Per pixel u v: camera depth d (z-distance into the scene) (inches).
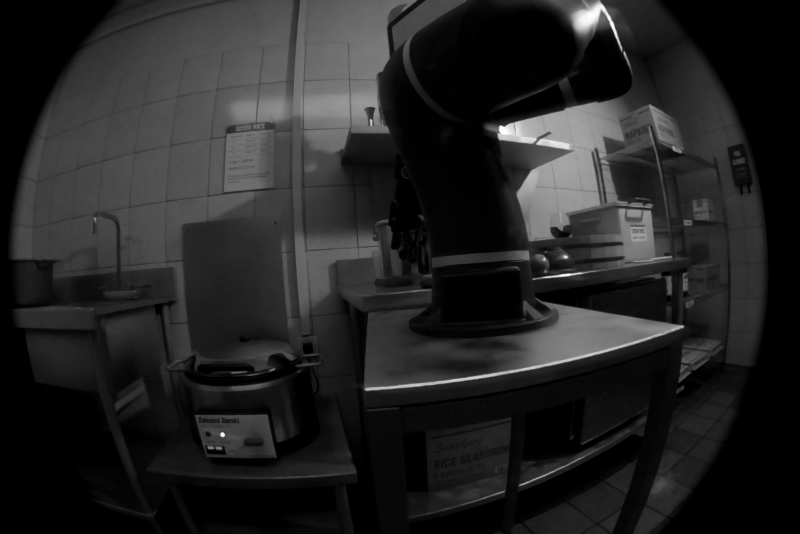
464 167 16.53
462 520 38.54
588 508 33.40
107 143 44.98
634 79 74.55
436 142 16.27
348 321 54.46
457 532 35.89
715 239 66.26
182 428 35.82
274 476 27.43
